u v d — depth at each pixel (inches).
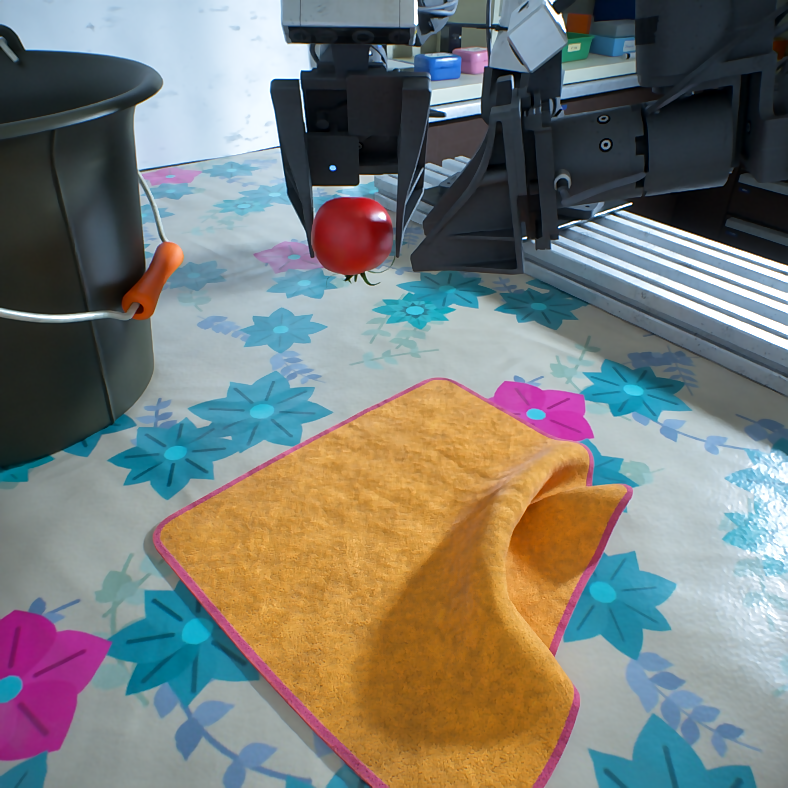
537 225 17.66
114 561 15.98
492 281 28.89
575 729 12.67
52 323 16.94
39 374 17.43
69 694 13.20
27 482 18.25
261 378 22.54
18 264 15.53
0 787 11.76
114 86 20.03
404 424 20.32
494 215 16.71
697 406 21.34
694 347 23.89
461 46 67.98
